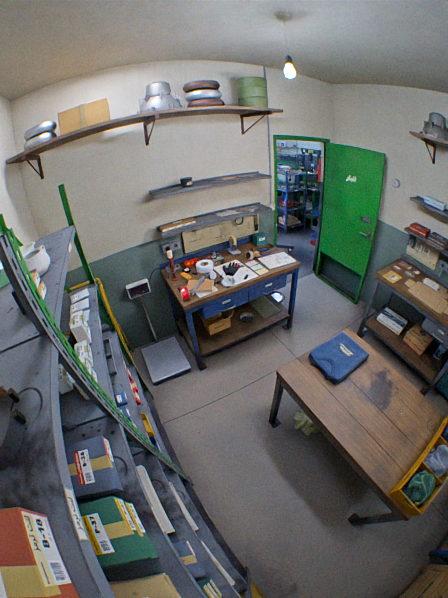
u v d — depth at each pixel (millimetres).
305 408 1260
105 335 1574
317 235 3379
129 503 444
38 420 281
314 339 2644
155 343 2777
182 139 1754
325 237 3126
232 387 2258
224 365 2477
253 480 1516
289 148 7329
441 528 634
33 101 912
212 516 1279
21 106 874
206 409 2083
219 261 2388
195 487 1489
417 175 1662
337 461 1530
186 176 1972
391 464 831
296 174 4218
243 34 841
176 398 2189
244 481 1516
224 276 2169
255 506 1330
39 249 685
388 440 949
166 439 1711
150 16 502
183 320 2736
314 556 883
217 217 2152
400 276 1998
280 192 4958
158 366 2404
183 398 2187
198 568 459
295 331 2771
